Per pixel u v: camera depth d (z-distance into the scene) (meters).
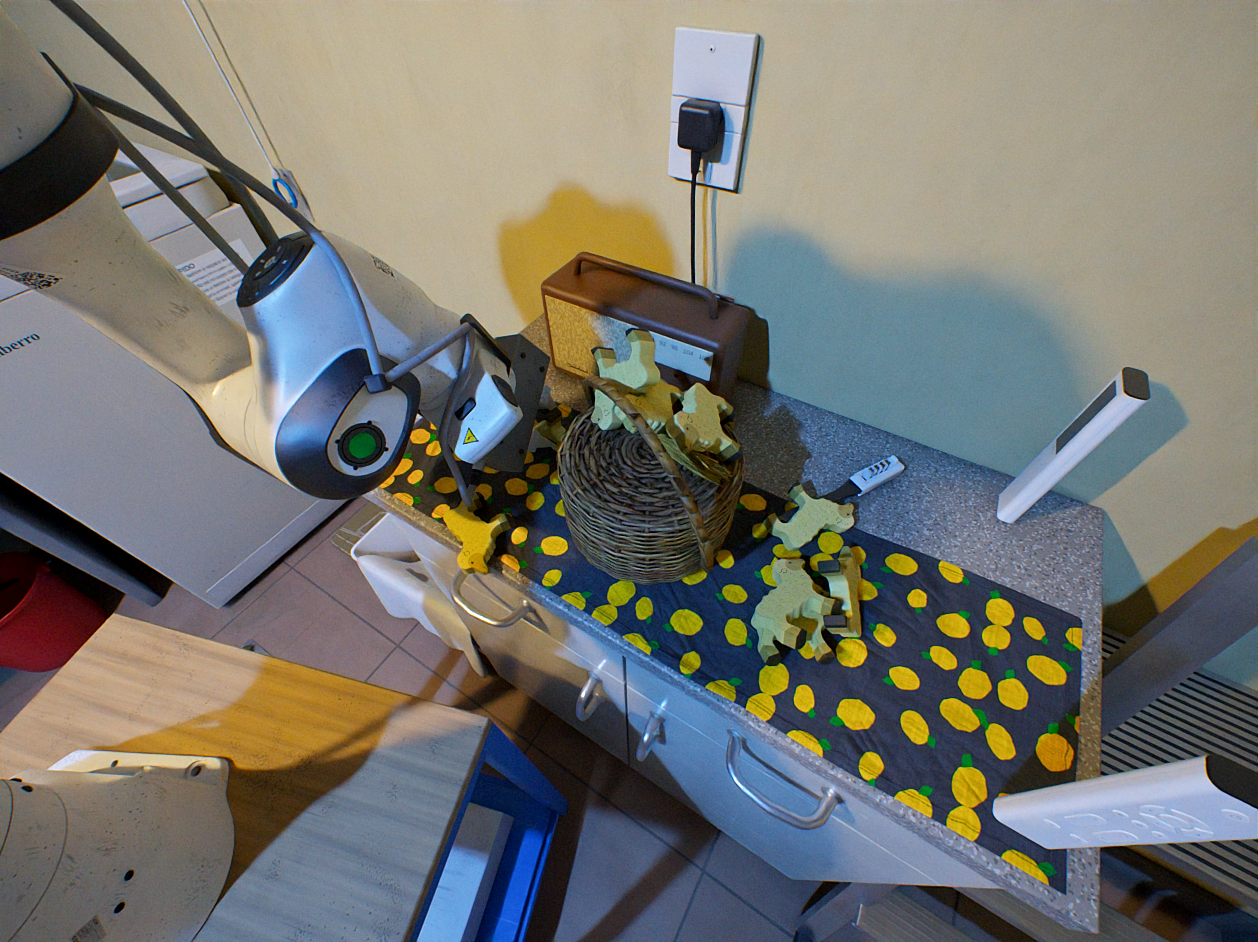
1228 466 0.447
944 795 0.368
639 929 0.958
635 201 0.579
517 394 0.488
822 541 0.506
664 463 0.323
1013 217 0.409
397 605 1.261
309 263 0.305
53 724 0.483
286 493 1.384
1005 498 0.519
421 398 0.400
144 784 0.380
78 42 0.979
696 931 0.955
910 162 0.420
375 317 0.337
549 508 0.537
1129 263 0.391
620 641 0.445
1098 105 0.344
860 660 0.431
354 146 0.765
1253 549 0.389
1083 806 0.288
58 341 0.882
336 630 1.342
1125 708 0.478
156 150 1.011
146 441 1.054
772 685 0.418
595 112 0.533
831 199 0.470
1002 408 0.518
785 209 0.498
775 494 0.546
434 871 0.417
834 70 0.406
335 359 0.328
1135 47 0.320
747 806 0.692
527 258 0.732
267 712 0.488
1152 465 0.479
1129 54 0.323
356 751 0.465
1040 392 0.488
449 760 0.459
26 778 0.388
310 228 0.303
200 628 1.351
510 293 0.805
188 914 0.380
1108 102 0.341
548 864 1.022
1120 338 0.426
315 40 0.666
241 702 0.494
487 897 0.868
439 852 0.420
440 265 0.852
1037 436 0.518
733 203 0.521
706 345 0.509
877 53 0.386
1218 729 0.556
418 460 0.582
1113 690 0.477
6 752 0.468
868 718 0.401
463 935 0.775
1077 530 0.512
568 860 1.026
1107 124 0.348
